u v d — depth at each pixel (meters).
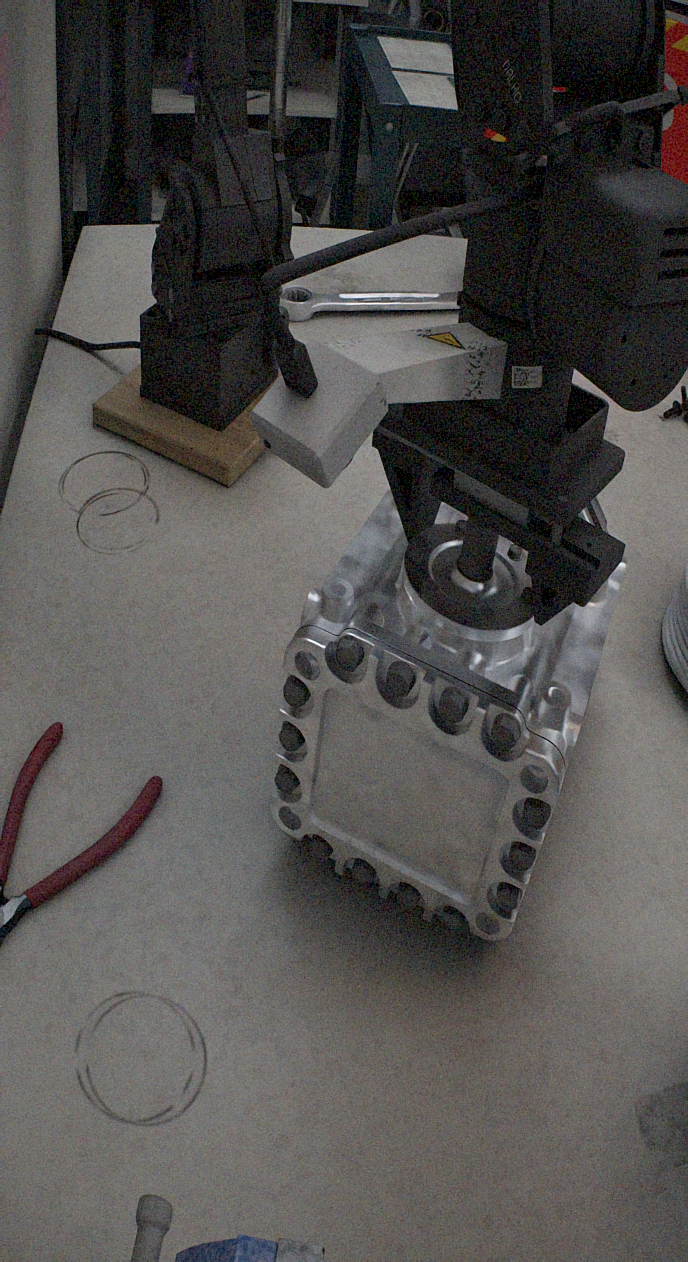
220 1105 0.458
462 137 1.097
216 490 0.772
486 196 0.377
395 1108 0.464
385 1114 0.462
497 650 0.467
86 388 0.857
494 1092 0.473
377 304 0.979
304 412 0.331
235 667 0.651
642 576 0.752
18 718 0.605
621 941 0.536
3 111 0.712
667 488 0.837
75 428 0.815
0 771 0.576
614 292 0.323
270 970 0.510
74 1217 0.410
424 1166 0.445
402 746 0.470
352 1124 0.457
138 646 0.655
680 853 0.580
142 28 2.319
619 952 0.531
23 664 0.635
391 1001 0.504
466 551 0.471
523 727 0.440
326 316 0.976
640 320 0.336
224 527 0.743
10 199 0.771
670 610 0.692
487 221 0.381
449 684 0.446
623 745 0.635
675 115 0.876
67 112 0.970
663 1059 0.488
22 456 0.784
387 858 0.513
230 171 0.673
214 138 0.668
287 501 0.770
